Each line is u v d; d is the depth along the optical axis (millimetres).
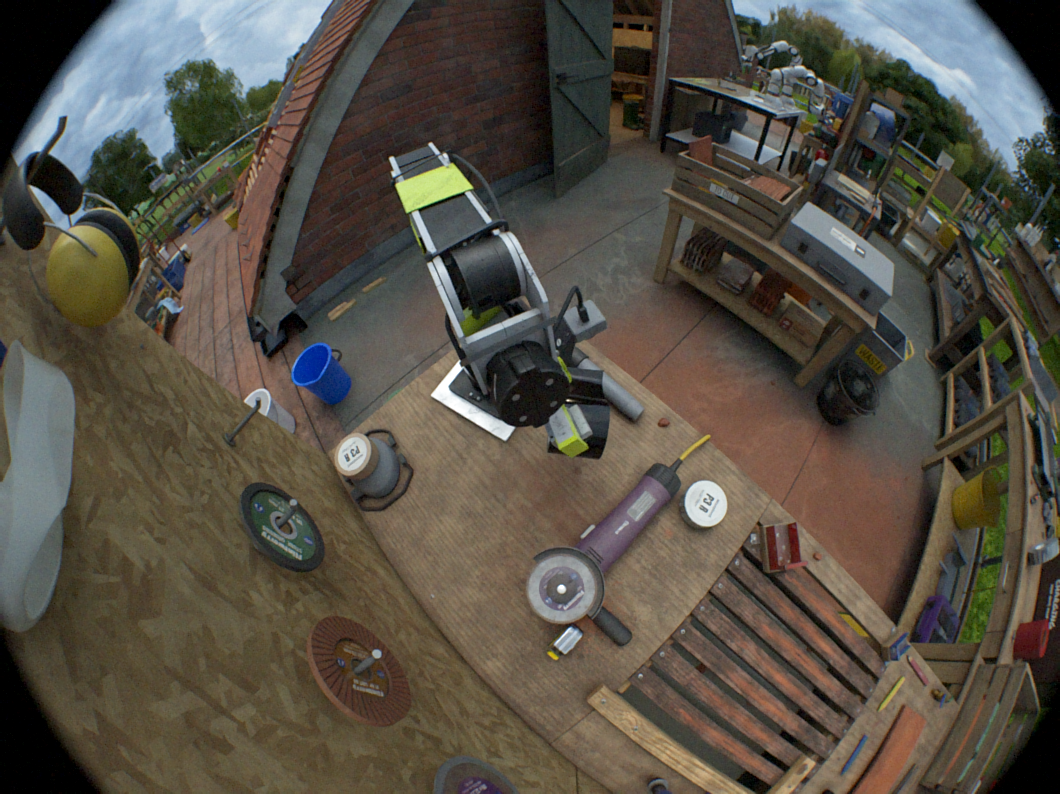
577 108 1936
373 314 1962
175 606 114
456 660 441
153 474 162
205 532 193
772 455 1376
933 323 1729
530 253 2114
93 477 90
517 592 514
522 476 611
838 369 1270
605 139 2512
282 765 90
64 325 80
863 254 975
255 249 1490
